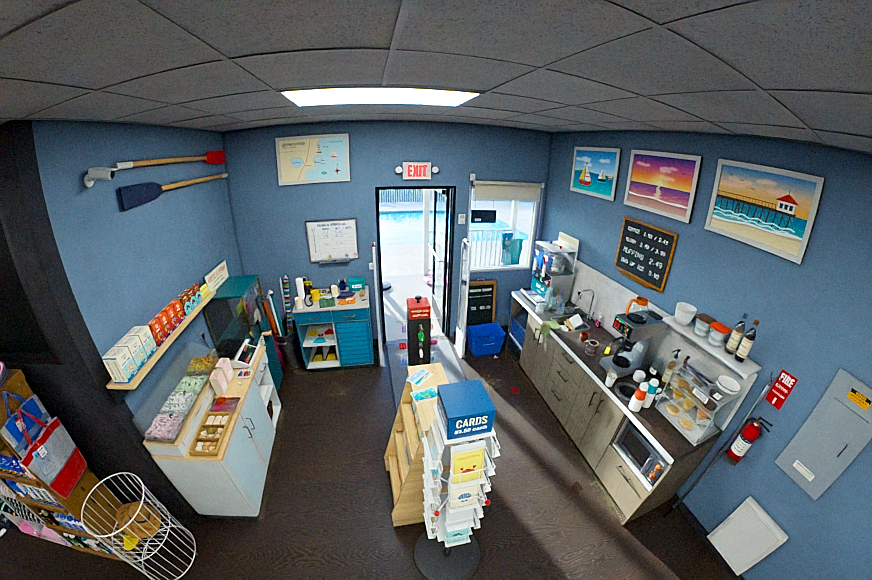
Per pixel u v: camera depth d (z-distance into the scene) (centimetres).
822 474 84.0
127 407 127.7
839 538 63.5
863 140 57.1
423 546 178.3
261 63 92.8
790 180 109.5
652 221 223.8
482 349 394.2
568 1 51.5
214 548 153.9
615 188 259.8
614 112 171.5
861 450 67.5
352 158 315.9
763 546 105.0
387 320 479.0
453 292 411.7
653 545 162.5
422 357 219.5
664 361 217.3
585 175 299.7
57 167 82.9
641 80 97.0
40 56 32.4
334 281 368.6
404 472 187.9
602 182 275.9
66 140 85.5
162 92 97.2
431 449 117.4
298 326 326.1
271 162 296.3
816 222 99.1
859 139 58.6
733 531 129.5
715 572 128.8
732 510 138.6
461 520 132.1
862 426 68.5
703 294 181.4
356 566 163.4
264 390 265.4
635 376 217.0
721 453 150.8
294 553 165.3
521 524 195.3
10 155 57.2
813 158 94.2
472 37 80.9
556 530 187.9
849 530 59.9
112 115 105.2
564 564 162.7
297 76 118.2
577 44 75.9
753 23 35.4
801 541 84.6
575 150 307.7
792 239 113.7
